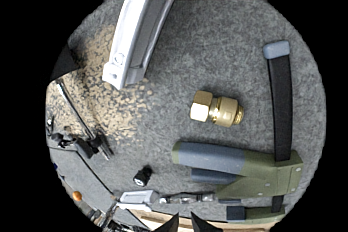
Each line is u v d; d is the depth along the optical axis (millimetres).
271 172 138
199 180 178
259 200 209
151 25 100
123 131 206
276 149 132
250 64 114
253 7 90
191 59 125
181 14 107
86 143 200
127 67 105
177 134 179
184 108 155
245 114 139
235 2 92
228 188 168
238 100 133
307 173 155
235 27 102
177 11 106
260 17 92
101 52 145
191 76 134
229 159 143
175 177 233
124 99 173
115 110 188
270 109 129
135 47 98
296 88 111
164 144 196
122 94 169
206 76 130
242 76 121
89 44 144
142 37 100
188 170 212
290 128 117
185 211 301
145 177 220
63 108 228
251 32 100
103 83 169
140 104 170
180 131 175
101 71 160
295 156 134
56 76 129
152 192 275
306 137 131
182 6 103
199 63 125
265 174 141
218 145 161
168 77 141
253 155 146
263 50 96
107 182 344
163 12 103
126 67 103
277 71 97
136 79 133
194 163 157
